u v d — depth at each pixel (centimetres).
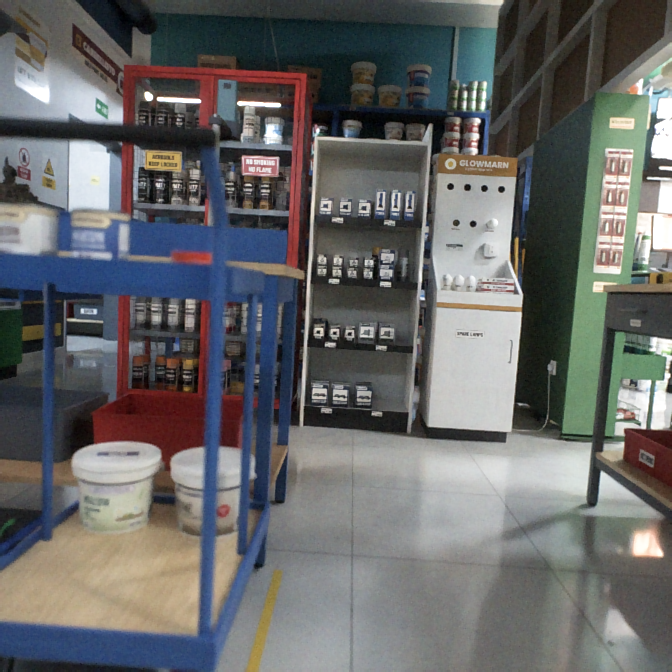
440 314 300.5
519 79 536.0
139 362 324.2
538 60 490.8
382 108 653.8
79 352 567.6
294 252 307.6
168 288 90.6
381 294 345.8
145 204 312.0
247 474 122.8
